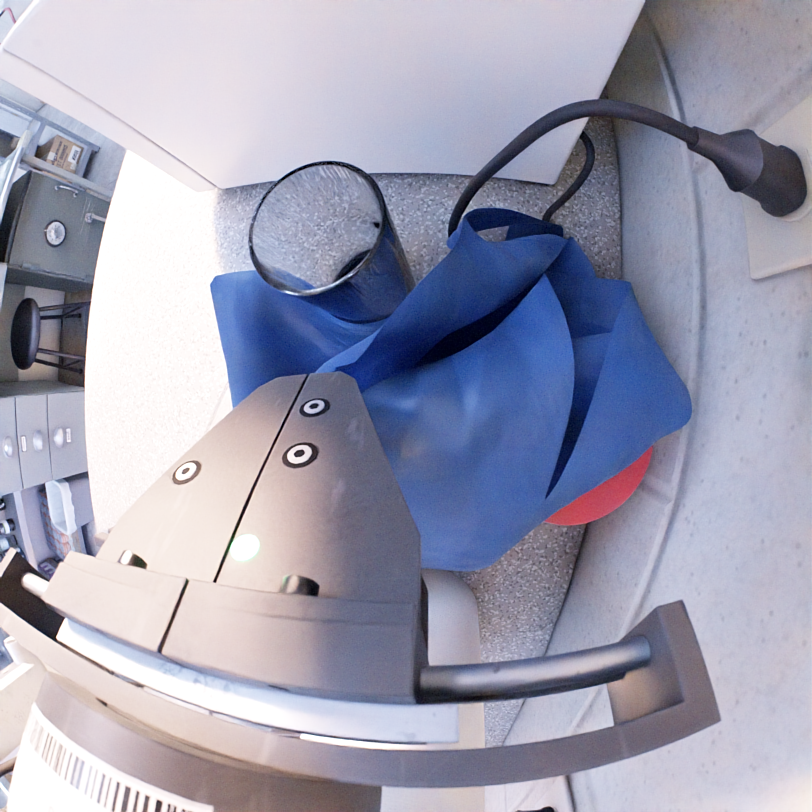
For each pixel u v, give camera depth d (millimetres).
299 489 67
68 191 917
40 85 77
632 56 172
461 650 202
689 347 165
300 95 159
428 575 280
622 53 187
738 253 116
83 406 1239
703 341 151
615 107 77
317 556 54
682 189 157
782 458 89
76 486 1259
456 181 266
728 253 124
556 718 220
